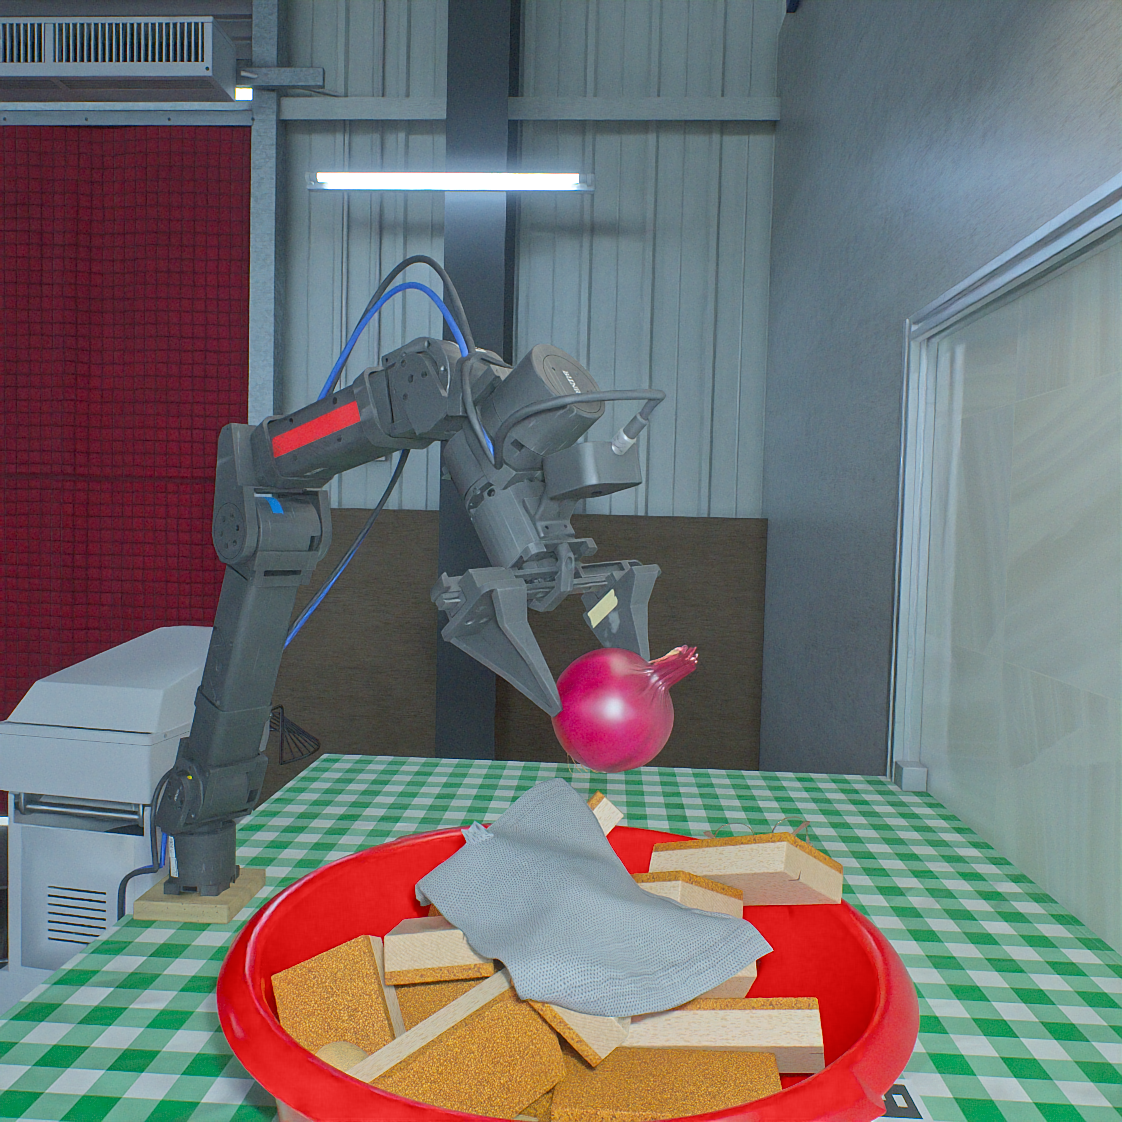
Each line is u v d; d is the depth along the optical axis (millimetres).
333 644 3235
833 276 2278
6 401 3282
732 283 3239
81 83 3041
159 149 3209
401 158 3273
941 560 1305
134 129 3221
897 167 1778
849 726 2012
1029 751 1019
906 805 1267
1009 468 1091
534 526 574
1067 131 1104
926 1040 684
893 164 1804
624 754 521
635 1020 527
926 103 1619
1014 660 1063
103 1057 636
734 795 1294
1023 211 1218
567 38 3235
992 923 892
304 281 3326
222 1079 615
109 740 1600
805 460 2547
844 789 1337
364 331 3321
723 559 3143
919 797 1307
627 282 3260
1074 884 915
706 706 3168
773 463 3050
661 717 527
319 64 3289
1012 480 1082
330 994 511
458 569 3025
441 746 3061
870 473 1904
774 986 629
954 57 1488
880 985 489
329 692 3243
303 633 3239
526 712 3205
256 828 1107
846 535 2083
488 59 2932
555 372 574
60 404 3263
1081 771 907
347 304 3321
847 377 2114
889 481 1772
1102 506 882
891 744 1383
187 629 2028
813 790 1328
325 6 3279
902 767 1336
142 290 3241
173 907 848
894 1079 420
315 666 3242
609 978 450
